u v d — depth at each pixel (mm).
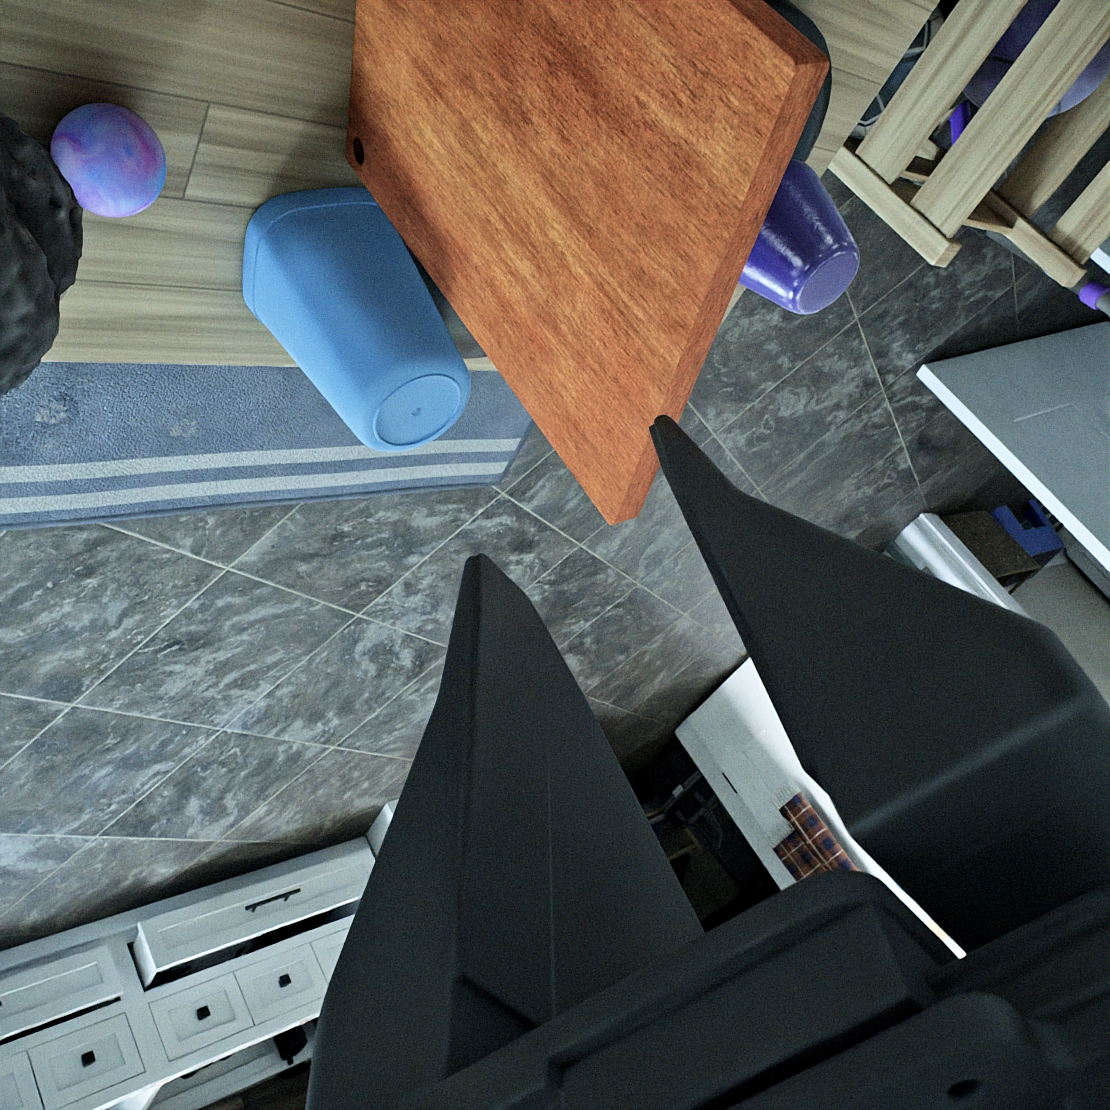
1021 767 77
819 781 89
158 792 2438
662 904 139
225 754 2465
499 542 2375
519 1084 85
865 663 90
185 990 2785
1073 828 81
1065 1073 67
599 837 135
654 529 2734
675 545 2876
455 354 409
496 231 345
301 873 3022
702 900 4642
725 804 4060
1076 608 4639
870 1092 66
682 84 252
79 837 2407
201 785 2519
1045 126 2233
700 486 126
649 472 323
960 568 3654
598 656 3199
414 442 427
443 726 129
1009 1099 68
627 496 327
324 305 407
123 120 347
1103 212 1606
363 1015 103
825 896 78
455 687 133
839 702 89
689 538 2889
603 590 2857
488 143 333
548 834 125
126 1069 2597
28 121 354
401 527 2128
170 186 399
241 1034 2773
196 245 424
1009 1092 67
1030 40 1395
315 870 3048
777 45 225
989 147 1314
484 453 2074
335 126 416
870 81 561
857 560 99
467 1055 95
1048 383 2900
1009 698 78
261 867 3092
